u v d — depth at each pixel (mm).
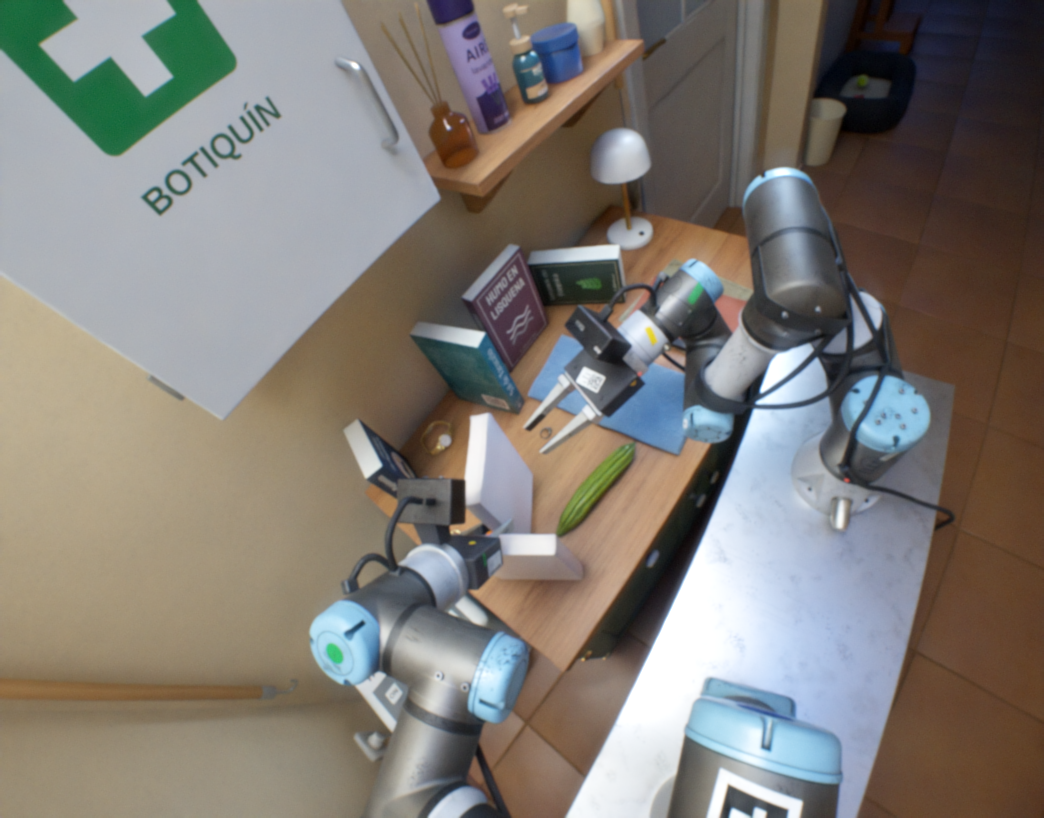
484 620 914
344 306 665
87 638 521
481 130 636
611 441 753
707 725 185
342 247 453
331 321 658
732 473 644
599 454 747
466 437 842
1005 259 1503
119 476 494
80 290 289
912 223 1730
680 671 526
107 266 298
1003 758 823
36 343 382
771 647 509
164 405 510
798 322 346
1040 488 1090
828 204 1926
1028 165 1702
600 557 655
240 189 352
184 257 340
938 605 1041
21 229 249
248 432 619
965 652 964
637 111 1017
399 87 577
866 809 865
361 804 790
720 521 613
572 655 591
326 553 843
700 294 519
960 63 2239
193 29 276
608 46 715
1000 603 990
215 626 692
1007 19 2369
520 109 658
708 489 1234
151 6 252
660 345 540
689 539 1359
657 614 1269
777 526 585
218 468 600
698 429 524
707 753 177
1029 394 1231
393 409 835
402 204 487
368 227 467
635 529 663
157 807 505
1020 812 759
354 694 1132
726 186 1972
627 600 919
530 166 844
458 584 422
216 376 402
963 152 1858
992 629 967
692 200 1730
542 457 775
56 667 498
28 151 236
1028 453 1148
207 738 677
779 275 342
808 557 551
